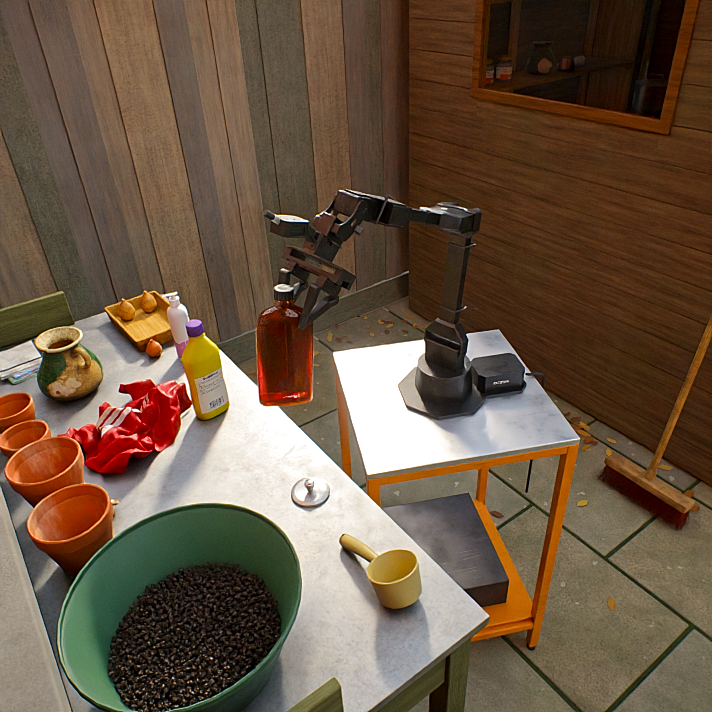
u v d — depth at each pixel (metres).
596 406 2.531
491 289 2.798
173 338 1.480
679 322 2.091
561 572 1.958
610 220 2.168
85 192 2.273
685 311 2.058
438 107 2.660
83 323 1.692
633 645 1.746
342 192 0.981
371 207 0.996
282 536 0.880
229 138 2.511
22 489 1.023
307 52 2.550
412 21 2.604
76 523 1.032
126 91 2.209
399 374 1.529
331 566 0.991
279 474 1.170
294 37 2.499
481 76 2.419
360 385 1.498
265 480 1.159
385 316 3.361
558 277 2.452
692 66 1.770
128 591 0.897
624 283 2.212
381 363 1.573
